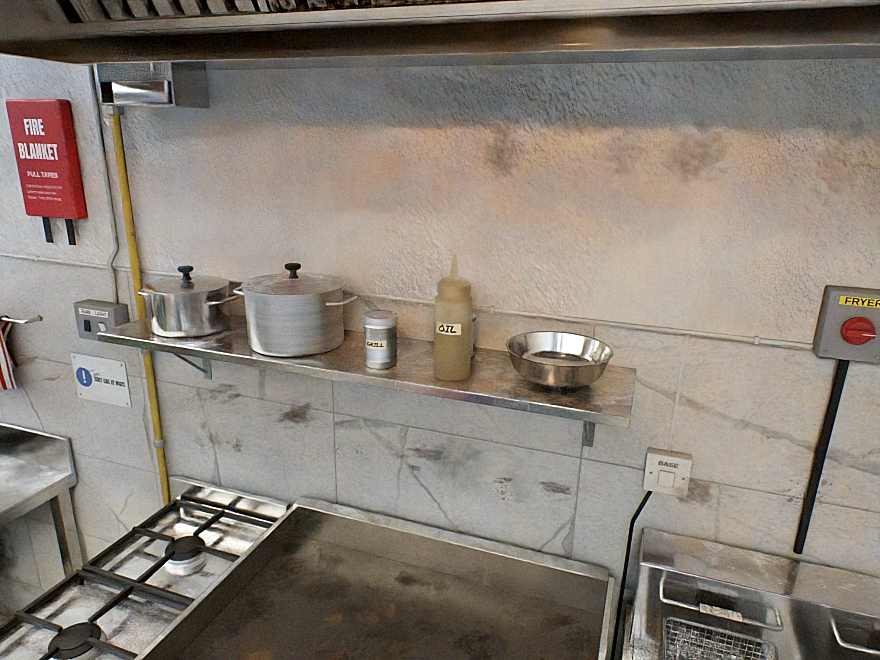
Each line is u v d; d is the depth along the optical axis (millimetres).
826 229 1018
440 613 1289
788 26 949
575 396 1053
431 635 1231
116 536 1894
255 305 1188
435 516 1458
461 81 1151
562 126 1113
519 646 1209
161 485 1709
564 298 1202
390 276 1317
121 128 1431
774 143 1008
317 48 1218
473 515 1420
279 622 1256
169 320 1292
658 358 1172
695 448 1198
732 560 1154
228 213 1413
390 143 1233
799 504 1160
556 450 1301
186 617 1178
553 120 1115
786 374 1103
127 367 1668
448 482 1418
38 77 1489
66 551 1886
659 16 1004
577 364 1163
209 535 1569
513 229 1197
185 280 1338
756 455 1162
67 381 1767
